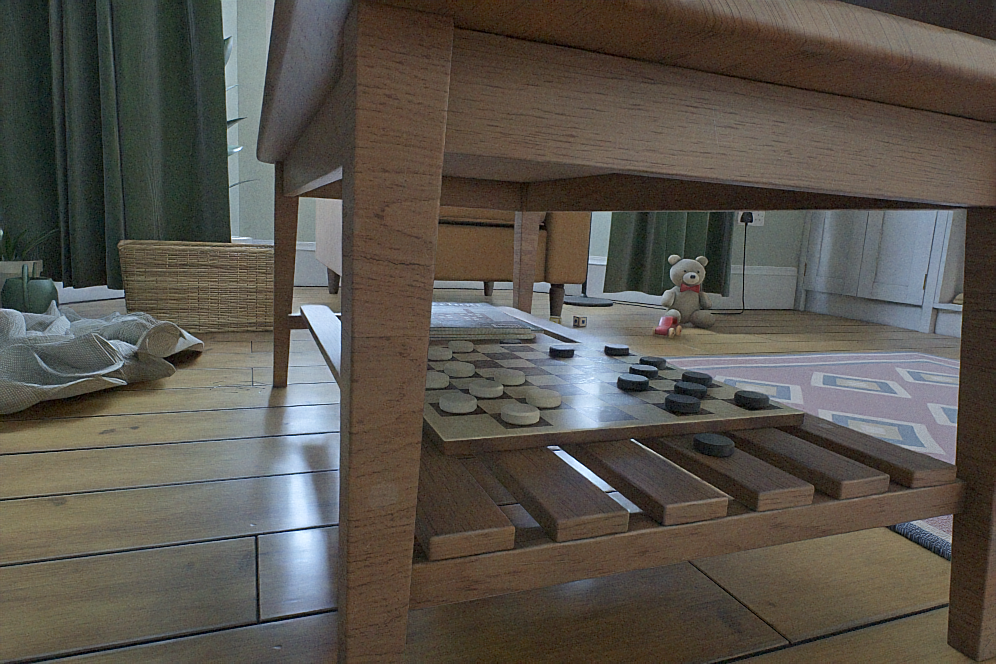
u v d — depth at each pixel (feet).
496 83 0.972
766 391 4.197
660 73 1.074
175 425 2.984
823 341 6.702
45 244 5.788
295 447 2.787
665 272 8.160
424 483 1.266
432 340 2.822
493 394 1.776
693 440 1.555
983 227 1.501
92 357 3.293
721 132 1.140
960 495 1.569
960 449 1.582
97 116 5.859
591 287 9.745
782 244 9.466
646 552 1.227
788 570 1.969
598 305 8.694
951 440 3.331
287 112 1.802
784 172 1.208
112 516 2.075
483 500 1.202
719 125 1.136
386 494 0.946
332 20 0.941
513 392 1.852
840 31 0.949
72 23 5.476
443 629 1.590
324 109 1.592
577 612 1.692
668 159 1.108
